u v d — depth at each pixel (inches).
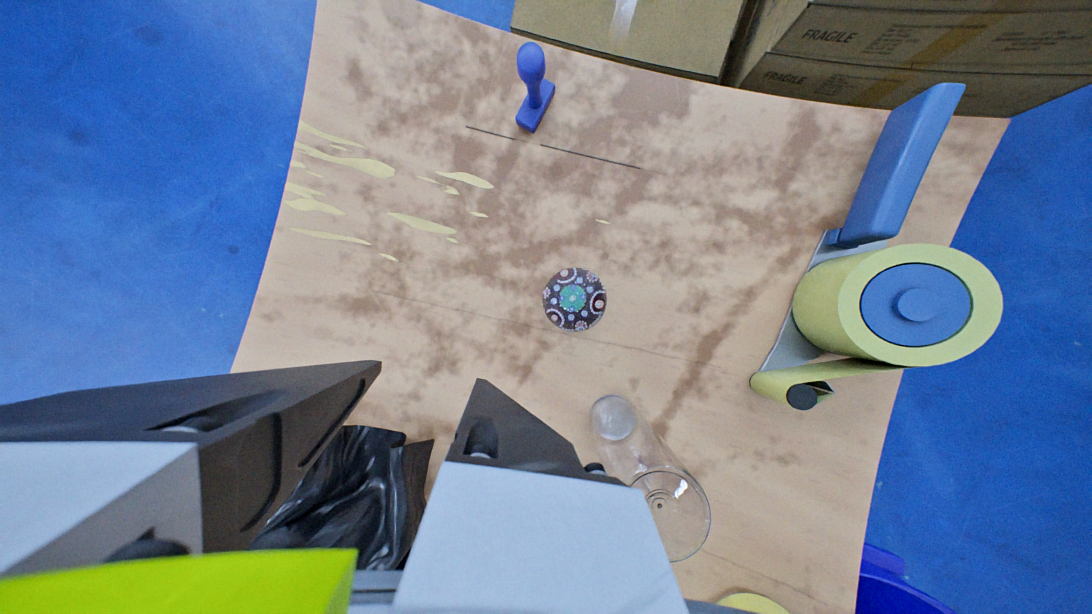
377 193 13.72
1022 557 42.05
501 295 13.61
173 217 44.06
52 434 2.11
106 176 44.17
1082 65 26.79
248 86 43.90
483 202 13.63
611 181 13.52
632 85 13.51
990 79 27.26
